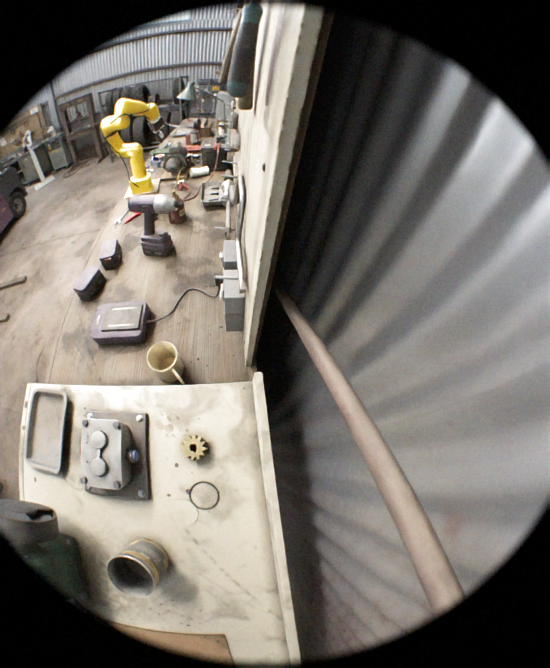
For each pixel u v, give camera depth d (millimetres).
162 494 391
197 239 878
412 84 115
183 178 1143
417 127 129
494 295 108
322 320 428
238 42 96
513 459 82
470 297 126
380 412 254
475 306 125
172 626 211
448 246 150
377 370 255
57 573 173
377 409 265
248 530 378
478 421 120
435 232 154
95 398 463
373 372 263
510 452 87
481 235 115
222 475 433
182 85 2533
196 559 327
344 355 361
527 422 80
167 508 377
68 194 2614
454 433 144
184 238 874
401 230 207
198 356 642
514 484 71
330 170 314
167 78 2445
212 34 1811
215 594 284
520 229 74
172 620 222
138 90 2224
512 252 85
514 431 90
